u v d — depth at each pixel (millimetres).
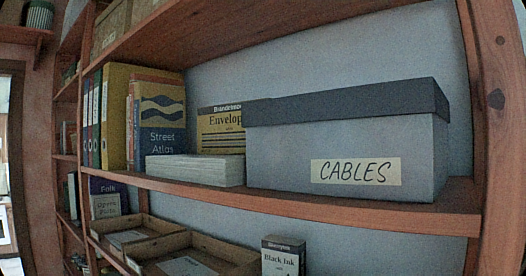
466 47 398
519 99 170
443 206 238
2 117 3079
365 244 569
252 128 425
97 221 942
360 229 578
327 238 630
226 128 653
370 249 561
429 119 258
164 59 835
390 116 287
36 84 1441
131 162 718
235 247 738
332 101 330
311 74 659
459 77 446
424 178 261
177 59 845
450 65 456
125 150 778
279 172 390
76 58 1174
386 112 285
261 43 760
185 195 462
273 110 392
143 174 644
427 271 477
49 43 1425
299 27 633
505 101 179
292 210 322
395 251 525
